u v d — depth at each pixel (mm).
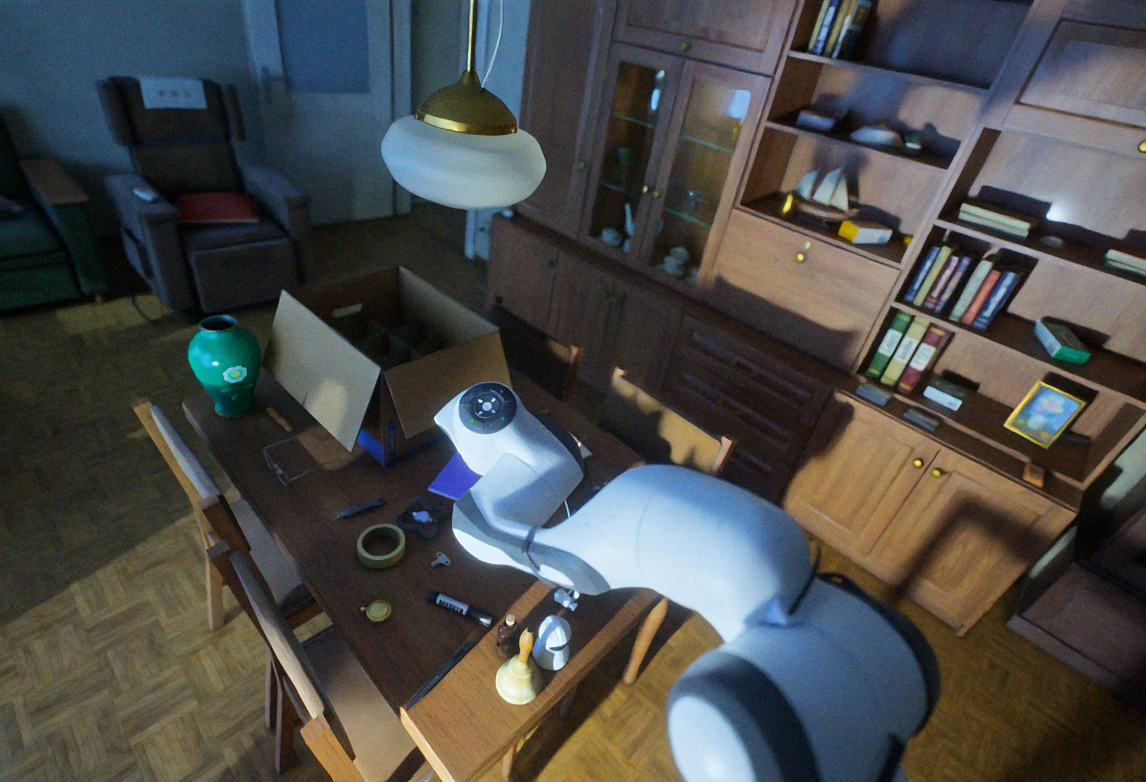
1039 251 1760
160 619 1763
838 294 2188
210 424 1442
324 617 1848
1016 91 1661
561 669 1056
